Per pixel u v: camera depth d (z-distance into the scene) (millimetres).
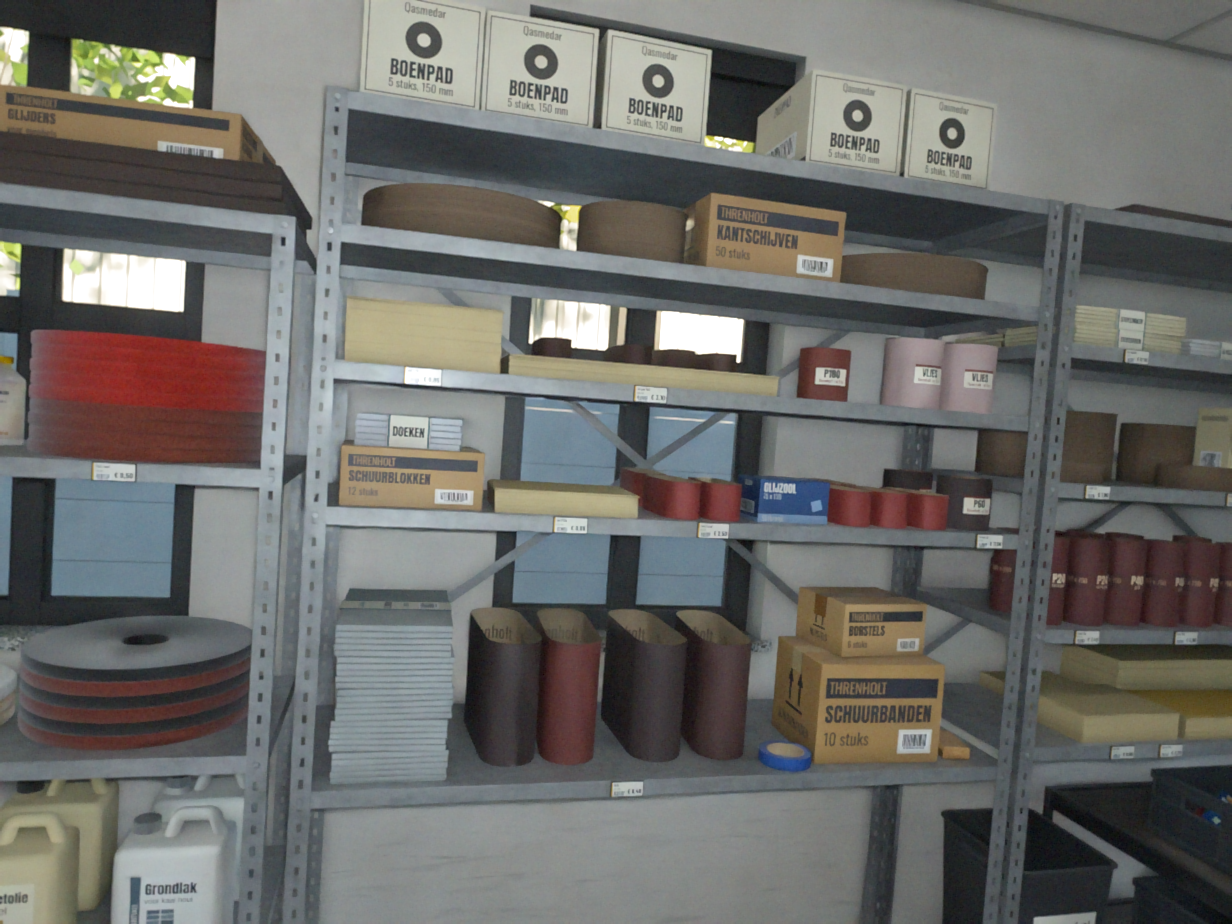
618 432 2305
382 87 1543
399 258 1833
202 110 1549
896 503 1867
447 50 1568
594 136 1626
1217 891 1998
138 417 1497
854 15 2272
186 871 1561
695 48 1684
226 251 1900
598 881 2251
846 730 1885
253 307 1958
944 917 2371
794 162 1728
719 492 1770
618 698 1948
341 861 2085
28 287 1933
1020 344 2106
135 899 1544
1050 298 1892
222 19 1904
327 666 2027
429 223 1609
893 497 1866
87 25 1902
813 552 2343
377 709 1624
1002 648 2513
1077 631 1966
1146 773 2673
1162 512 2624
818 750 1874
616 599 2318
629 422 2296
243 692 1705
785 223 1761
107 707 1520
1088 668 2406
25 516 1960
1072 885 2121
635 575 2342
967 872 2277
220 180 1497
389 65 1543
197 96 1992
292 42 1942
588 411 2146
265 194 1516
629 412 2294
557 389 1640
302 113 1957
